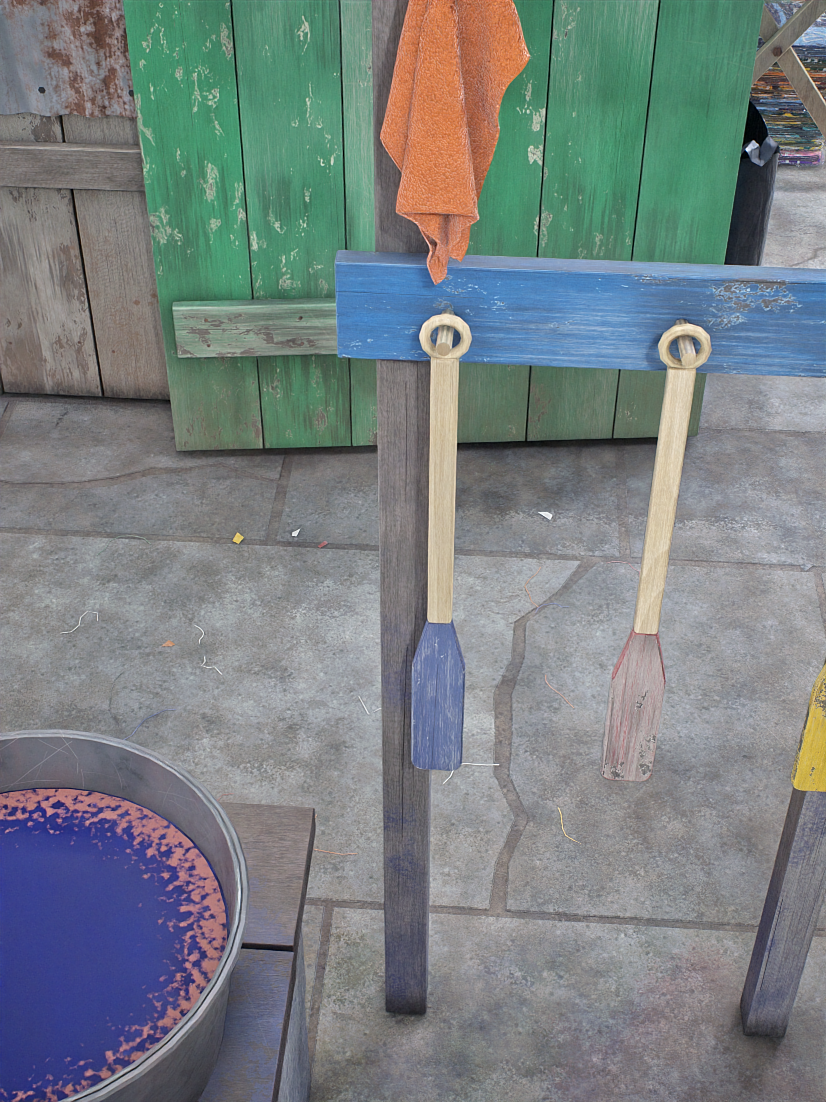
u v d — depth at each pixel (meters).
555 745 2.266
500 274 1.213
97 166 2.572
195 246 2.501
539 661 2.397
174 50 2.289
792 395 2.937
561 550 2.597
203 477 2.744
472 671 2.380
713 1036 1.905
